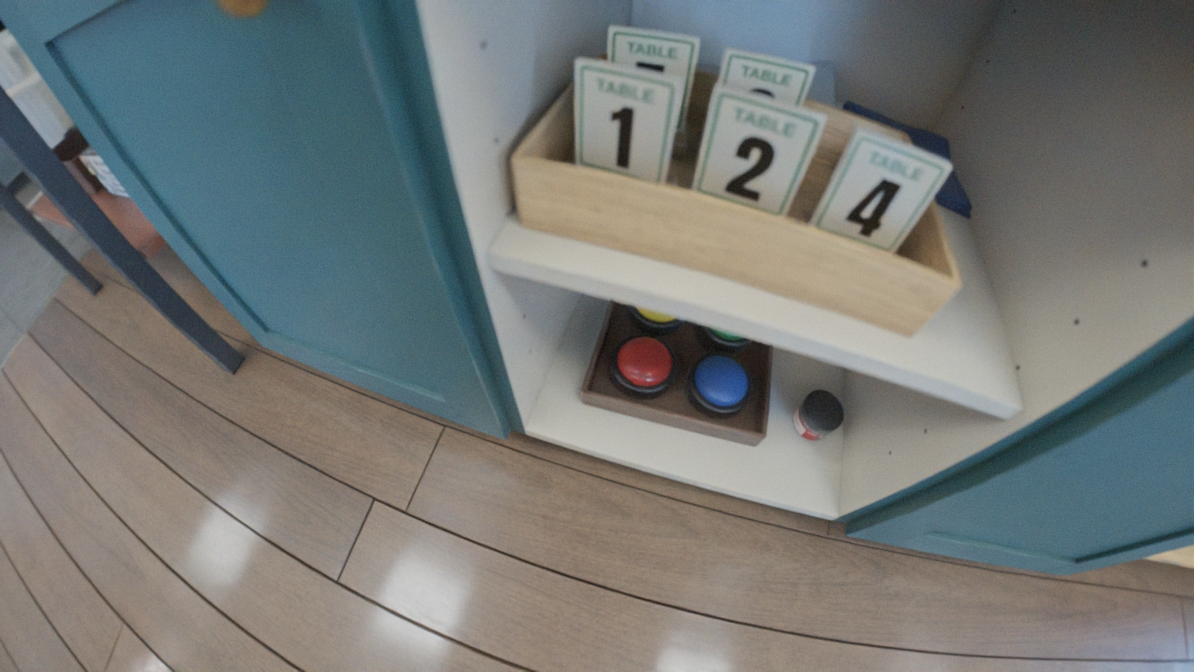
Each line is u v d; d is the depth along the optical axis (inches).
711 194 11.58
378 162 8.15
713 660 18.97
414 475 23.89
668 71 11.87
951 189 13.91
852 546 21.85
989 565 20.41
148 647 16.61
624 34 11.12
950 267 8.78
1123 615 16.67
